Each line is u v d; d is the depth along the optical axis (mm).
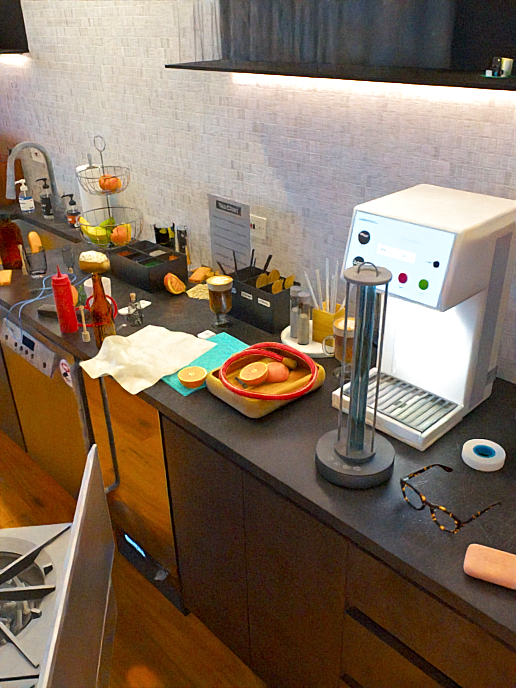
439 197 1314
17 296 2109
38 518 2399
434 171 1507
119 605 2036
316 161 1763
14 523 2379
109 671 1712
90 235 2312
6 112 3093
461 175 1460
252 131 1905
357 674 1328
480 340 1331
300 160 1805
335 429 1397
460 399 1400
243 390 1426
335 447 1265
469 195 1322
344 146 1674
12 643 1387
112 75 2334
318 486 1232
